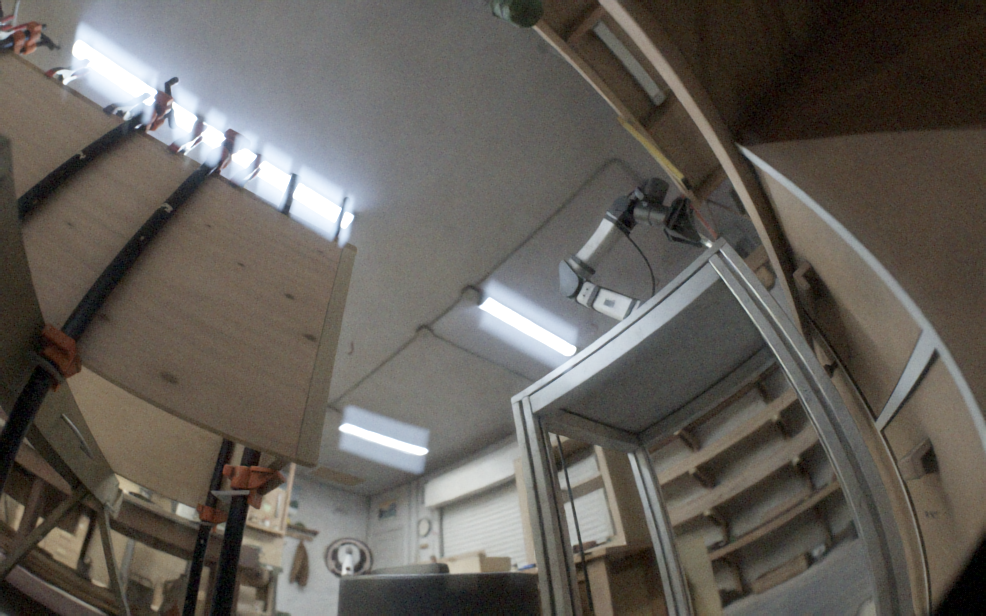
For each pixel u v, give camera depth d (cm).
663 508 63.0
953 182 9.2
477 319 330.7
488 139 240.4
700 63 29.0
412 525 484.7
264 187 255.8
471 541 387.9
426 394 396.7
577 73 215.5
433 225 275.9
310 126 232.8
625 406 70.0
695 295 47.3
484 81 219.5
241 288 55.6
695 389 69.5
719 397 66.6
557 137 239.4
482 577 83.3
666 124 172.4
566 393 58.2
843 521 107.1
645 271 306.0
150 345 39.7
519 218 273.7
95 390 69.1
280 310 57.4
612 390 65.6
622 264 300.5
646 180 92.9
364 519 564.9
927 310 10.0
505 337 345.5
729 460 229.1
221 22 191.6
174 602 104.8
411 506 513.6
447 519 442.8
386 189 259.2
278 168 248.2
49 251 36.5
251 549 99.6
